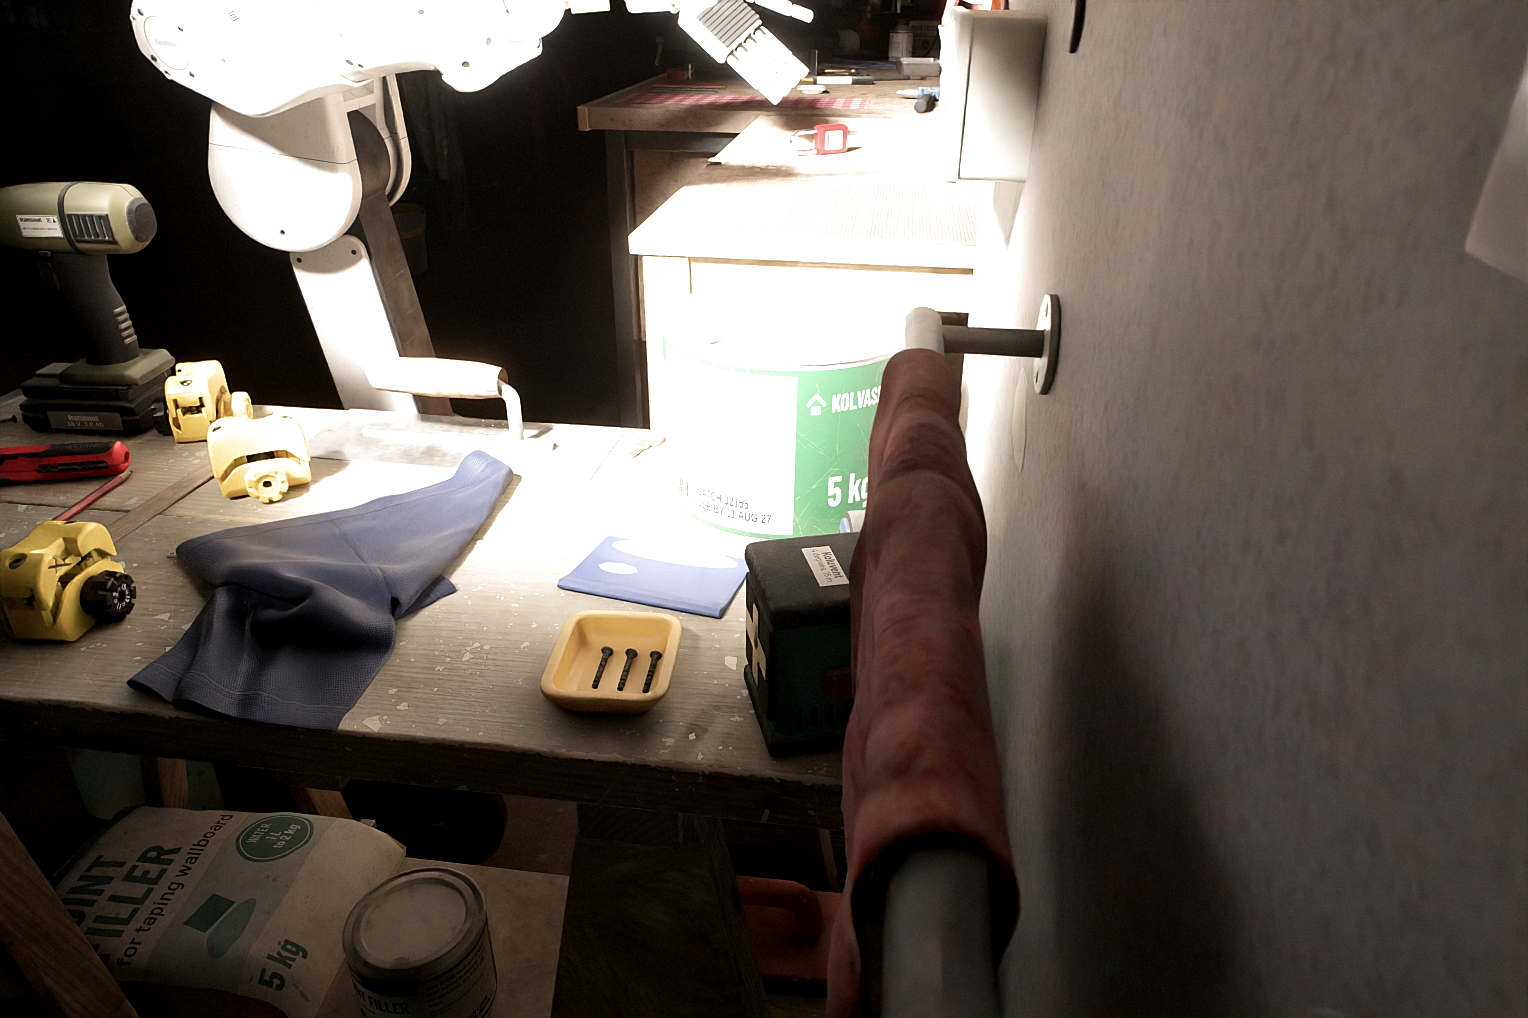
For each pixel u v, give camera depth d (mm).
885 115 1804
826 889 1095
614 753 560
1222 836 194
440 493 828
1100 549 314
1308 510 166
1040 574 422
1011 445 544
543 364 3262
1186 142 252
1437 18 136
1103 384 327
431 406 1329
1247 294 201
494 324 3626
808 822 559
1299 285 176
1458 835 118
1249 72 209
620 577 716
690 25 1339
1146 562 261
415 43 884
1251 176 204
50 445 843
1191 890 209
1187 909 210
